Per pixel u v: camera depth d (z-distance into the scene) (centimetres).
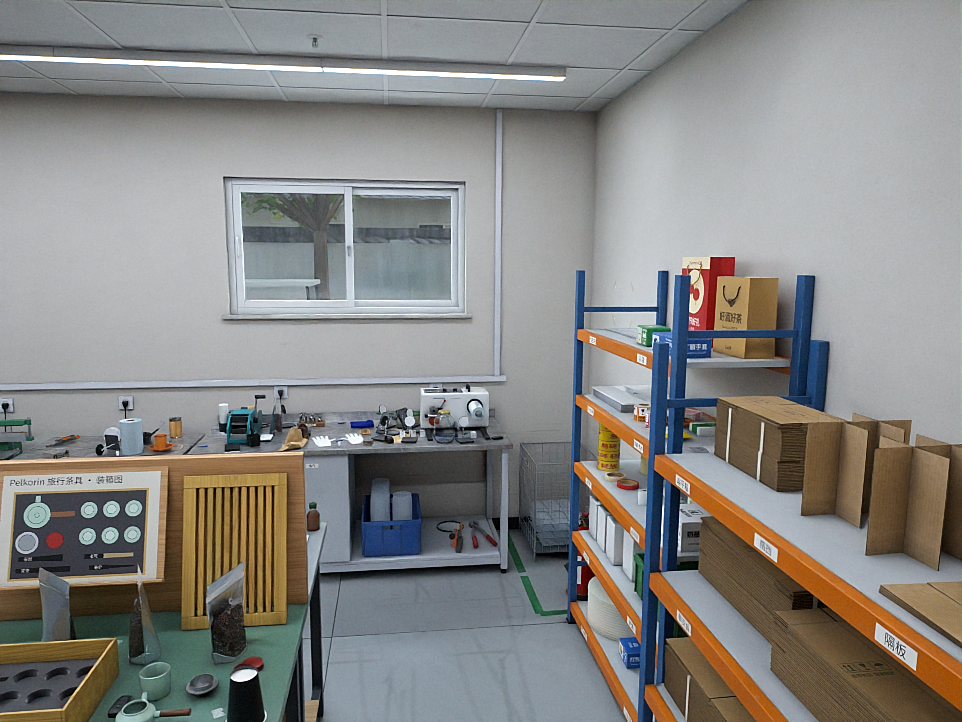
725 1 253.1
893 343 182.2
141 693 164.0
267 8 262.1
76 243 410.5
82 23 279.6
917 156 173.1
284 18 272.8
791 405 192.3
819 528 149.2
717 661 168.0
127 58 313.7
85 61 316.3
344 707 282.1
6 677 162.0
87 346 419.7
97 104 401.2
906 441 157.2
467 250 440.6
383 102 416.1
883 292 185.7
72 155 403.4
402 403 449.5
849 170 198.7
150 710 150.8
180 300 422.7
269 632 191.2
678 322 211.6
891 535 135.7
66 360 419.3
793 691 152.0
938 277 167.0
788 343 230.4
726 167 271.0
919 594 117.1
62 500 191.3
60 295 413.6
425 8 261.4
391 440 389.8
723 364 220.3
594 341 299.3
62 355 418.6
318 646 271.7
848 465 152.6
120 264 415.4
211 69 346.0
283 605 195.6
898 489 134.5
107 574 189.4
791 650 152.2
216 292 424.7
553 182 441.4
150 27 284.1
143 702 153.1
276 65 322.1
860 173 194.1
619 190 397.1
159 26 282.8
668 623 226.0
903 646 106.4
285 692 164.8
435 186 437.0
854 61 196.0
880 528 135.0
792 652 151.8
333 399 443.4
